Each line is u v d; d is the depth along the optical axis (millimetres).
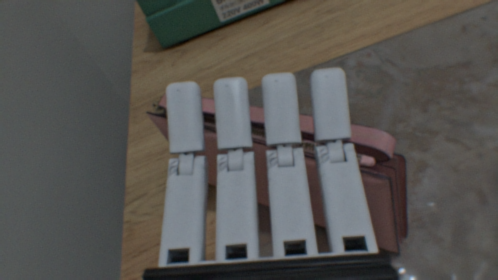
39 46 690
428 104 362
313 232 142
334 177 152
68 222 608
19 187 534
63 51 762
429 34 413
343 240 141
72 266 583
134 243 373
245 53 493
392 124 361
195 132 165
